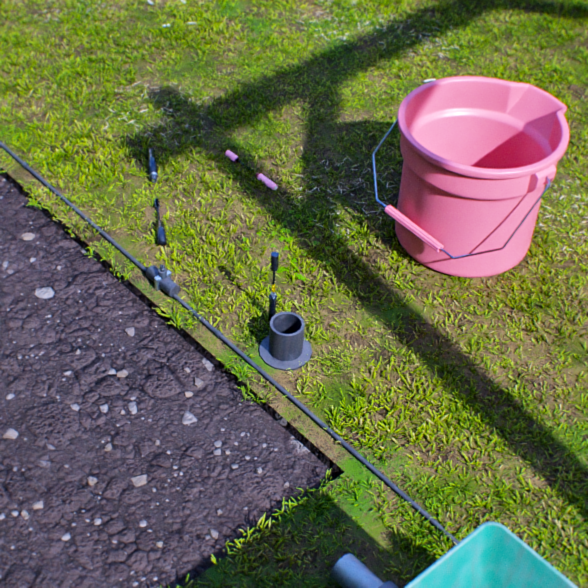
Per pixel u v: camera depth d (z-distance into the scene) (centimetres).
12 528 164.6
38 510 167.1
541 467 174.3
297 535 162.9
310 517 165.0
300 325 187.1
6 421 179.3
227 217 214.2
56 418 180.2
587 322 198.6
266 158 230.0
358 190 223.6
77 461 174.1
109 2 273.9
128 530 165.2
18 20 265.8
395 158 232.1
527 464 174.6
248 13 272.5
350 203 220.4
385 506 166.5
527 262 209.8
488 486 170.9
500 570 131.8
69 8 270.9
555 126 200.7
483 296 201.7
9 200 220.2
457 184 190.2
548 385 186.2
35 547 162.4
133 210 215.8
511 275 206.9
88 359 190.1
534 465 174.4
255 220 215.3
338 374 186.8
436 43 266.4
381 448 174.9
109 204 216.8
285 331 190.2
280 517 168.1
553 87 254.8
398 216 204.1
